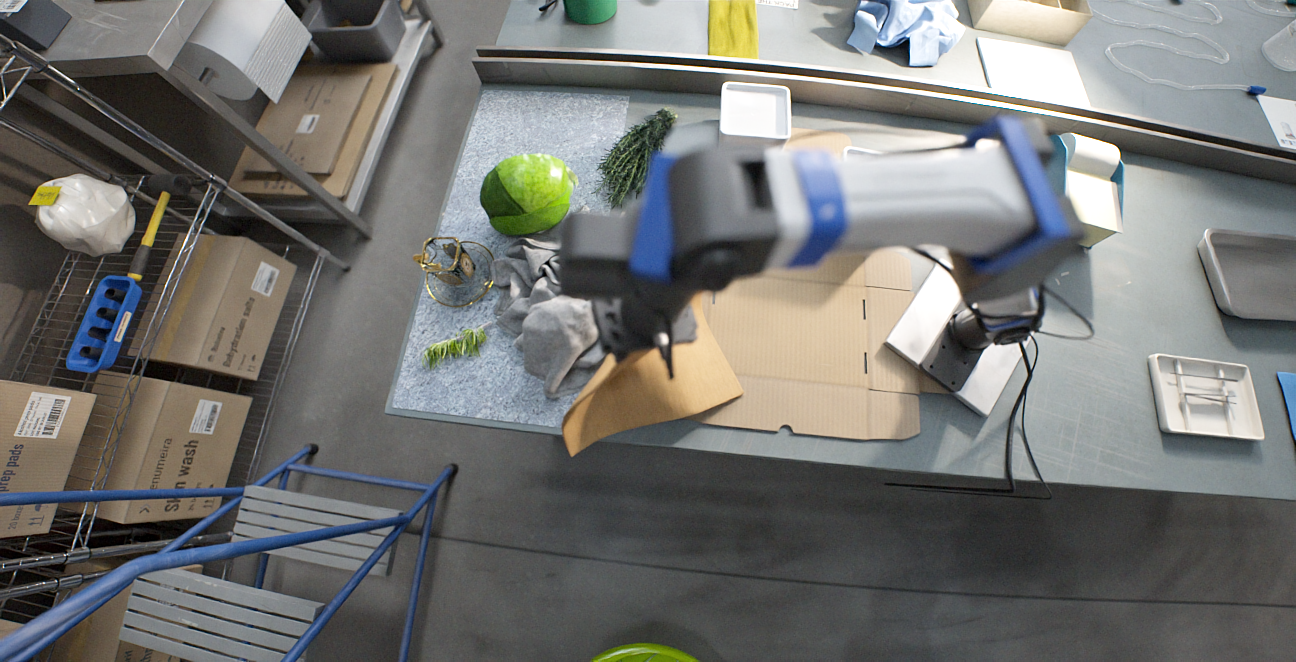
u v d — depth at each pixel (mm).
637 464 1440
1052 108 730
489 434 1470
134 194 1068
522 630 1305
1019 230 257
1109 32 845
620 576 1347
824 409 622
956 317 622
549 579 1345
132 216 1007
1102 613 1285
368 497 1415
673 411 590
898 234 270
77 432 865
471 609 1322
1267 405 616
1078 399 624
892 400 625
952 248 290
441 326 665
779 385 633
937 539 1362
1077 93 781
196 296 1201
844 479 1418
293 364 1546
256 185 1570
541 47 759
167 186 1005
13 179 986
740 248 254
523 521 1393
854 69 801
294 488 1423
